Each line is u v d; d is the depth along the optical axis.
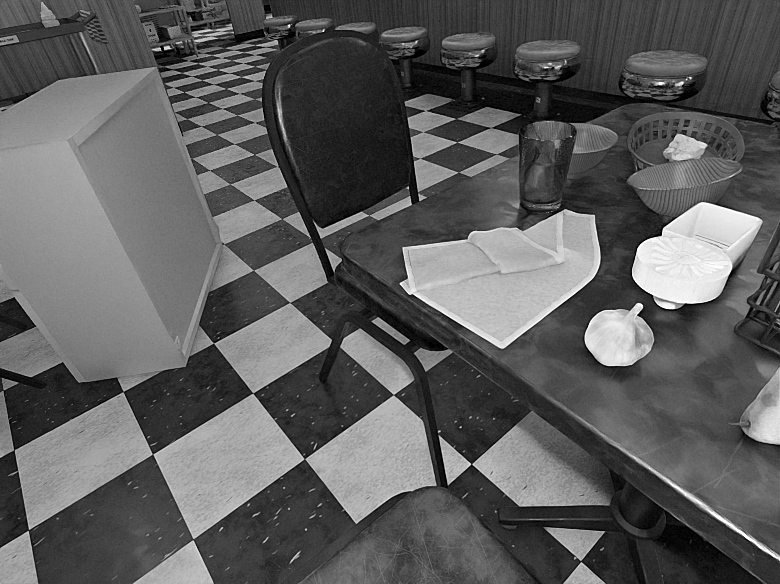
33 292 1.323
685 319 0.469
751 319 0.452
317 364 1.506
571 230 0.614
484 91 3.637
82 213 1.203
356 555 0.591
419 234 0.646
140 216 1.438
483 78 3.757
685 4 2.520
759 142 0.768
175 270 1.635
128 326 1.432
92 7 2.857
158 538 1.109
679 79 2.244
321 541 1.066
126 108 1.454
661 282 0.442
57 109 1.338
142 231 1.436
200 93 4.472
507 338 0.470
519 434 1.234
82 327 1.414
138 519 1.151
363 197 1.152
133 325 1.432
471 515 0.620
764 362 0.418
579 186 0.709
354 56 1.048
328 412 1.351
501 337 0.472
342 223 2.216
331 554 0.644
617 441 0.371
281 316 1.715
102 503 1.195
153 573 1.047
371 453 1.232
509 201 0.694
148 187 1.523
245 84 4.580
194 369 1.543
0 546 1.131
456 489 1.132
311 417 1.343
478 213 0.675
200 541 1.093
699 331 0.454
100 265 1.298
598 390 0.411
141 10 5.619
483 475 1.153
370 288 0.602
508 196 0.706
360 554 0.592
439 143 2.886
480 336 0.478
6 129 1.222
